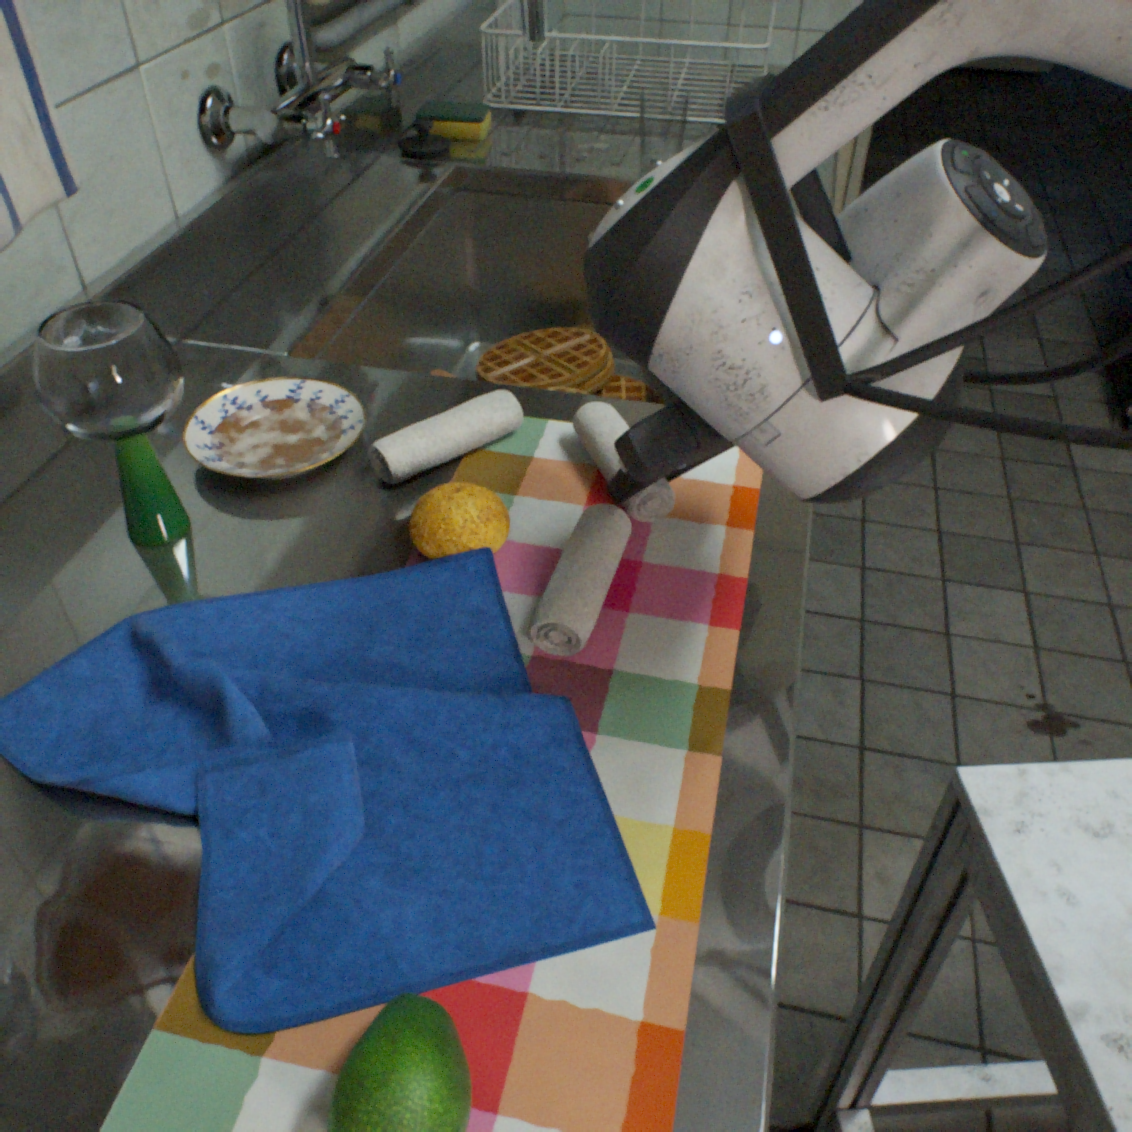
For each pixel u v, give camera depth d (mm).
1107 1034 614
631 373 1415
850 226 488
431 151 1320
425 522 697
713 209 415
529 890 512
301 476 787
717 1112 435
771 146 398
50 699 608
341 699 586
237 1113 433
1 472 749
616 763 576
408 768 570
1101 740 1674
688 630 659
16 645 645
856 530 2094
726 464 803
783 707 611
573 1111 434
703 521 747
